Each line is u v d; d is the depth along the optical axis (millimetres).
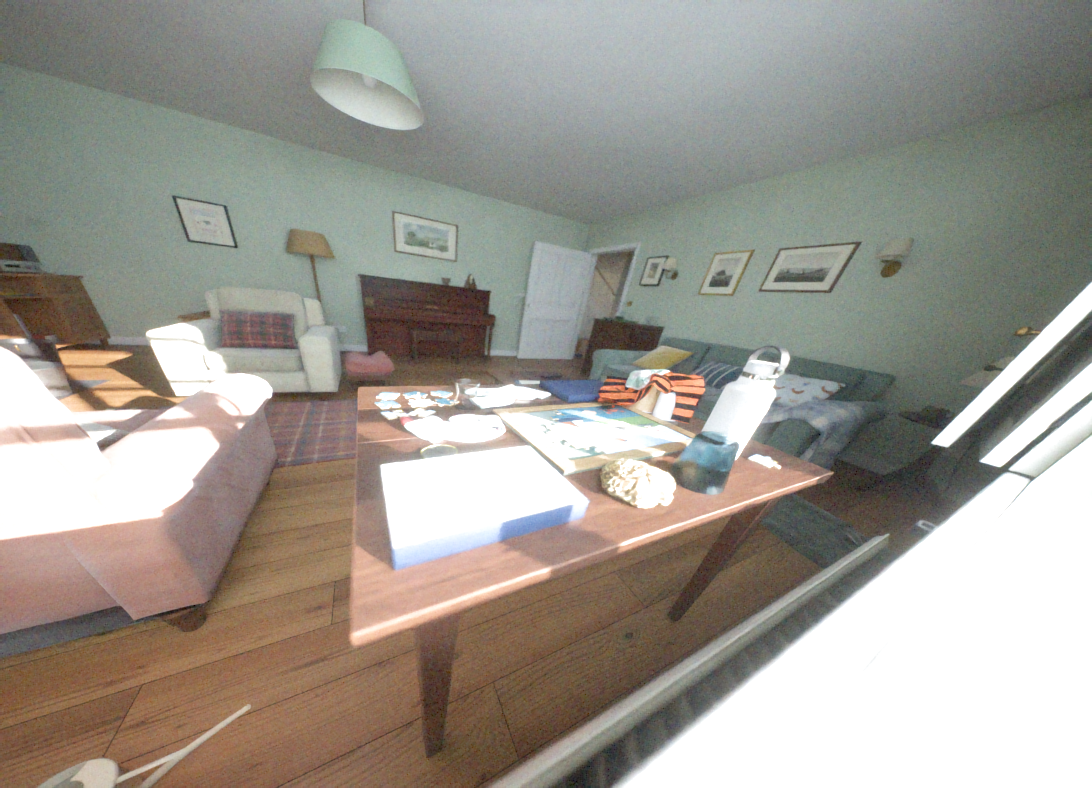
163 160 2570
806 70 1416
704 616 912
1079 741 178
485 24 1371
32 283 2340
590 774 267
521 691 686
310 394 2296
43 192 2411
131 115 2399
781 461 623
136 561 588
